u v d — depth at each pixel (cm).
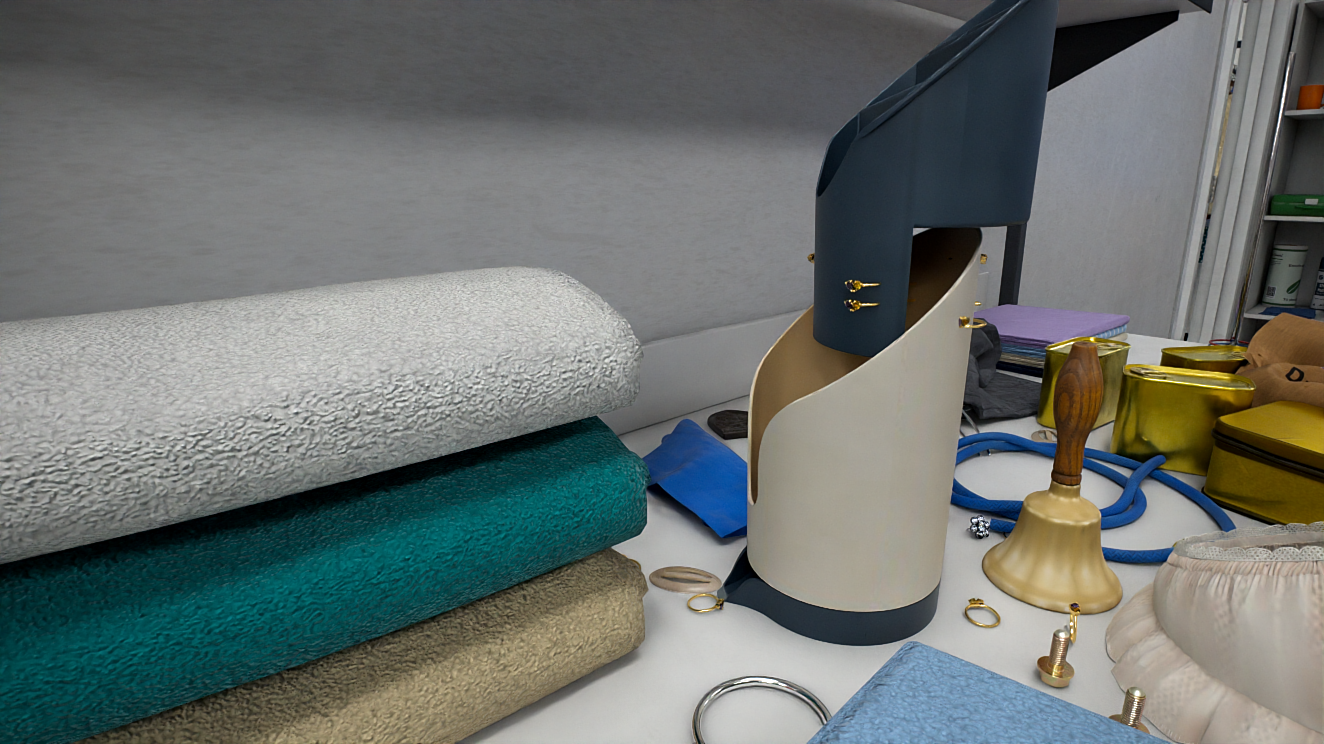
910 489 36.1
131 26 42.0
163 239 45.4
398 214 55.2
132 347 24.6
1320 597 28.2
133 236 44.3
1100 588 41.4
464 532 29.4
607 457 35.0
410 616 28.6
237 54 46.0
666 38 68.8
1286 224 306.5
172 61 43.7
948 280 40.3
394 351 27.3
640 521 35.2
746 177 80.2
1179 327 295.1
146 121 43.5
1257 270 296.5
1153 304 204.6
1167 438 59.5
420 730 29.9
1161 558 45.2
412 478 31.0
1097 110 146.0
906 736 25.6
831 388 34.9
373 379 25.9
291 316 29.1
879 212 33.8
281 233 50.0
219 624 24.1
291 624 25.5
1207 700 30.9
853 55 88.5
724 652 38.5
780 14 78.5
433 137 55.8
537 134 61.8
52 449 20.3
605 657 36.1
